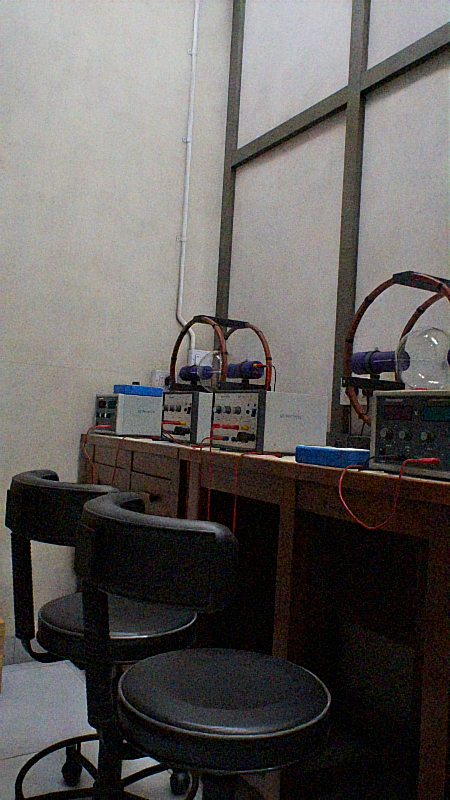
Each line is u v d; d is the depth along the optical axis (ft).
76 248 8.500
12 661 8.063
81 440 8.439
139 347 8.984
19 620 4.483
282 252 8.452
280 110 8.693
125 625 4.542
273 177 8.732
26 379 8.167
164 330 9.186
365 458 4.410
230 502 6.787
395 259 6.768
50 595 8.344
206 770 3.093
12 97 8.056
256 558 6.966
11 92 8.049
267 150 8.873
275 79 8.839
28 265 8.172
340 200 7.556
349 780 5.149
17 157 8.092
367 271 7.106
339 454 4.404
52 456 8.348
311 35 8.222
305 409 5.734
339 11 7.787
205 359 9.373
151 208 9.068
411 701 5.720
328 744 6.494
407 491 3.793
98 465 8.133
